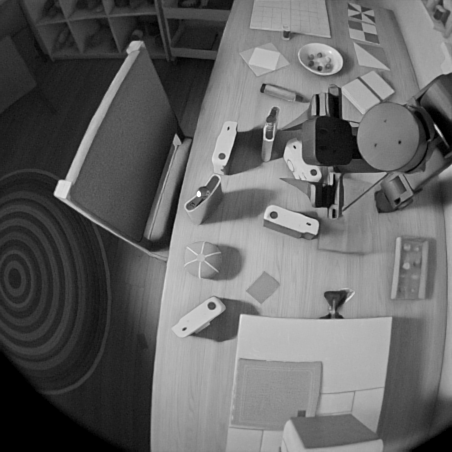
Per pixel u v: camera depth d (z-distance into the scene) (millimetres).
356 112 812
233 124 693
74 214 1326
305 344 459
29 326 969
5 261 1116
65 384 855
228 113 779
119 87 599
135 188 708
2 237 1178
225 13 1407
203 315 488
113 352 1018
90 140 528
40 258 1175
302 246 626
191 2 1535
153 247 852
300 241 631
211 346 506
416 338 521
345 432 249
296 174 691
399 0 1043
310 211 666
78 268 1191
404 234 648
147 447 758
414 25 921
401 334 528
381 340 462
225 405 438
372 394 402
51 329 999
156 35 1903
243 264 599
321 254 619
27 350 891
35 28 1631
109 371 961
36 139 1519
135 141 686
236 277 584
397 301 568
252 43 919
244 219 647
